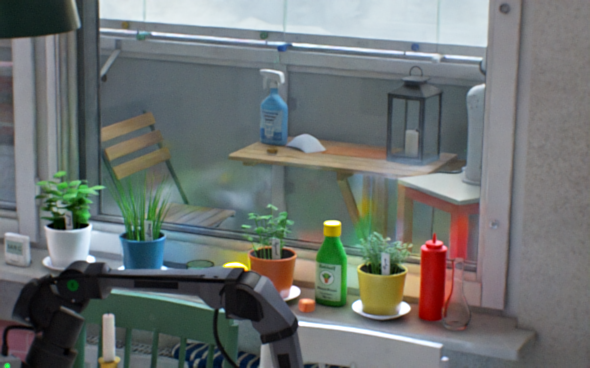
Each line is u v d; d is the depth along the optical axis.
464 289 3.227
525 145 3.120
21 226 3.668
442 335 3.090
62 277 2.310
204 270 2.337
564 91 2.998
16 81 3.583
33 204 3.639
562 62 2.988
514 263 3.185
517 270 3.186
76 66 3.535
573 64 2.979
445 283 3.183
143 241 3.361
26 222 3.659
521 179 3.139
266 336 2.302
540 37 2.995
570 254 3.066
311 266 3.366
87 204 3.504
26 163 3.622
